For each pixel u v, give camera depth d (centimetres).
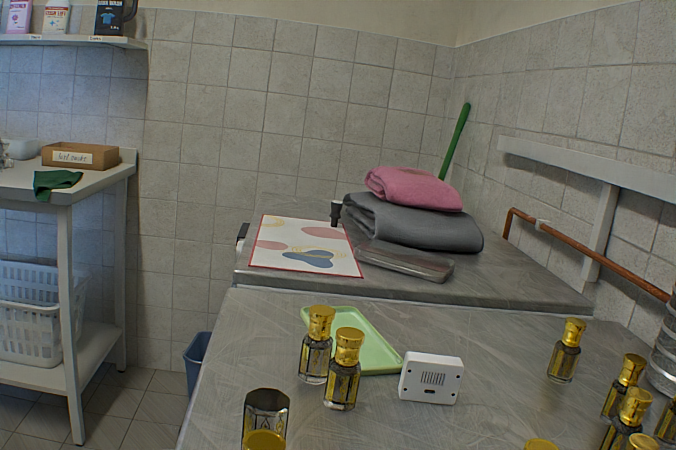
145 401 185.4
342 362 38.3
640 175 69.3
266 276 68.5
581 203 91.5
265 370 43.9
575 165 88.7
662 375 47.1
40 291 195.0
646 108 72.8
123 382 194.7
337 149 189.7
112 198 187.3
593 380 49.3
